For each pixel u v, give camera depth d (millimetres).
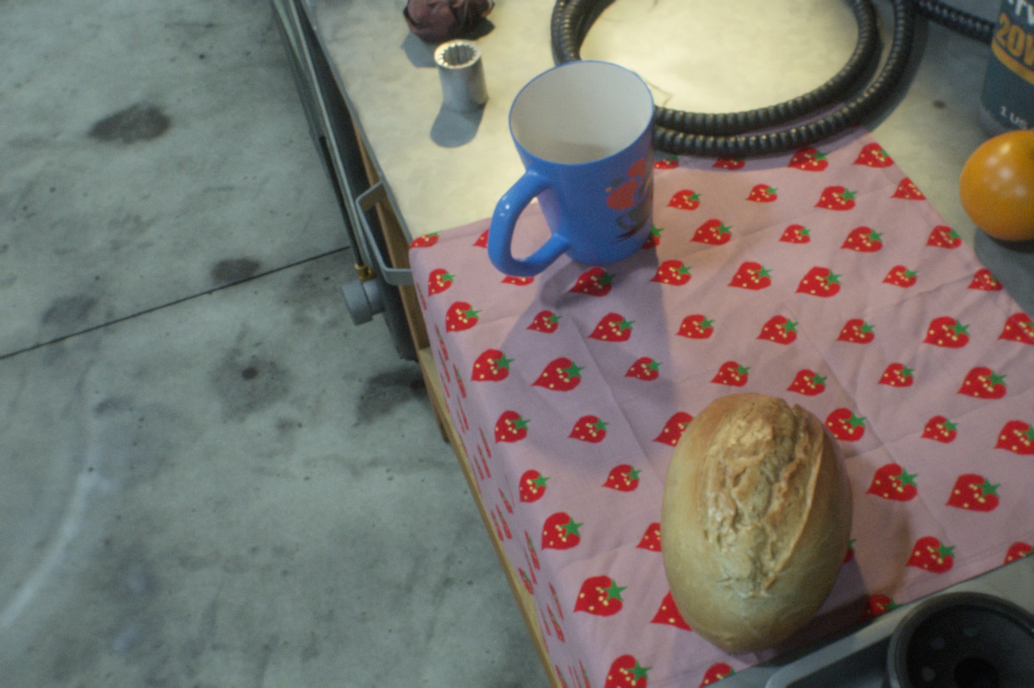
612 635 667
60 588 1770
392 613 1707
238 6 2642
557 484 731
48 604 1755
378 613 1709
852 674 637
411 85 982
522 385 781
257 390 1975
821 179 881
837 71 956
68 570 1788
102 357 2041
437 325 847
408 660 1662
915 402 753
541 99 805
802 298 812
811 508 625
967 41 967
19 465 1913
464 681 1637
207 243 2194
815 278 822
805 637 661
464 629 1685
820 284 819
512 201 760
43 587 1773
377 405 1939
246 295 2108
